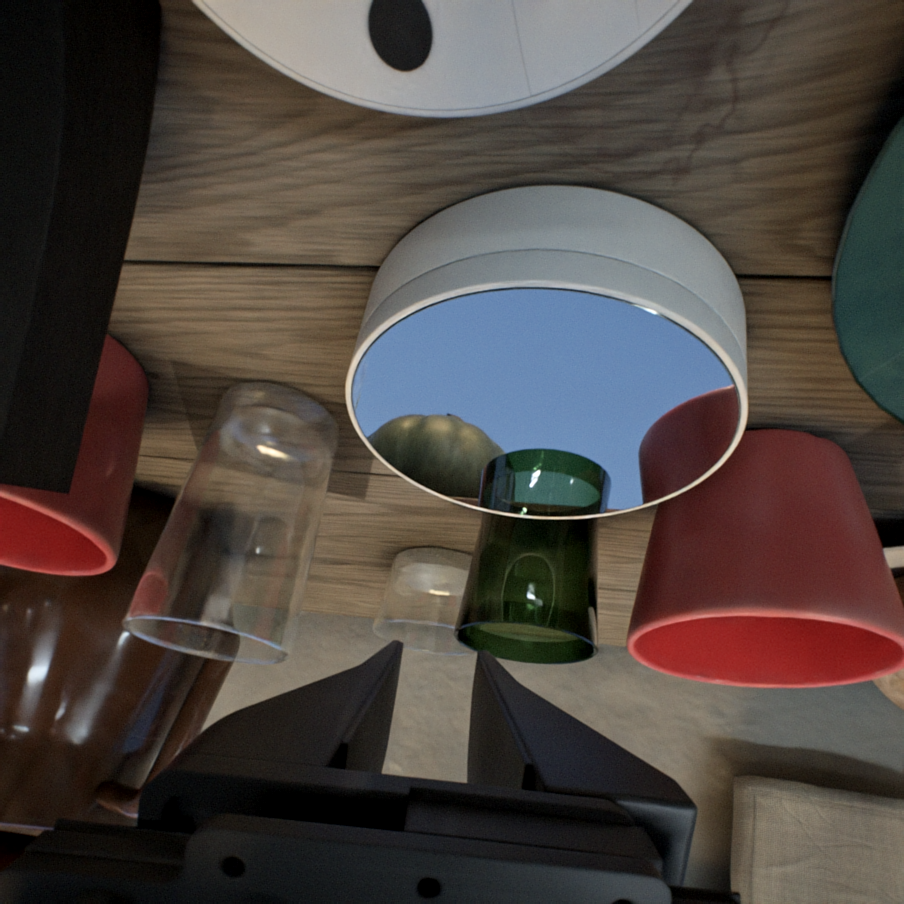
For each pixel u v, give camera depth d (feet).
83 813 1.181
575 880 0.221
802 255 0.654
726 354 0.615
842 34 0.504
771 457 0.870
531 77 0.419
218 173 0.665
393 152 0.617
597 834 0.253
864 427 0.882
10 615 1.204
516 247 0.588
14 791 1.135
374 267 0.758
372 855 0.219
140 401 0.977
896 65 0.518
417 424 0.791
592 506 0.917
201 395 1.044
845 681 0.952
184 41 0.564
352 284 0.778
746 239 0.647
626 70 0.527
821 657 0.986
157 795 0.256
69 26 0.440
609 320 0.595
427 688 2.081
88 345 0.527
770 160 0.575
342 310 0.821
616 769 0.309
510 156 0.604
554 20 0.392
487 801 0.264
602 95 0.545
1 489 0.752
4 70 0.432
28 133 0.434
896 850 1.643
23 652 1.192
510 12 0.392
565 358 0.649
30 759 1.166
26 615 1.199
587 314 0.592
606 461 0.807
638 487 0.853
